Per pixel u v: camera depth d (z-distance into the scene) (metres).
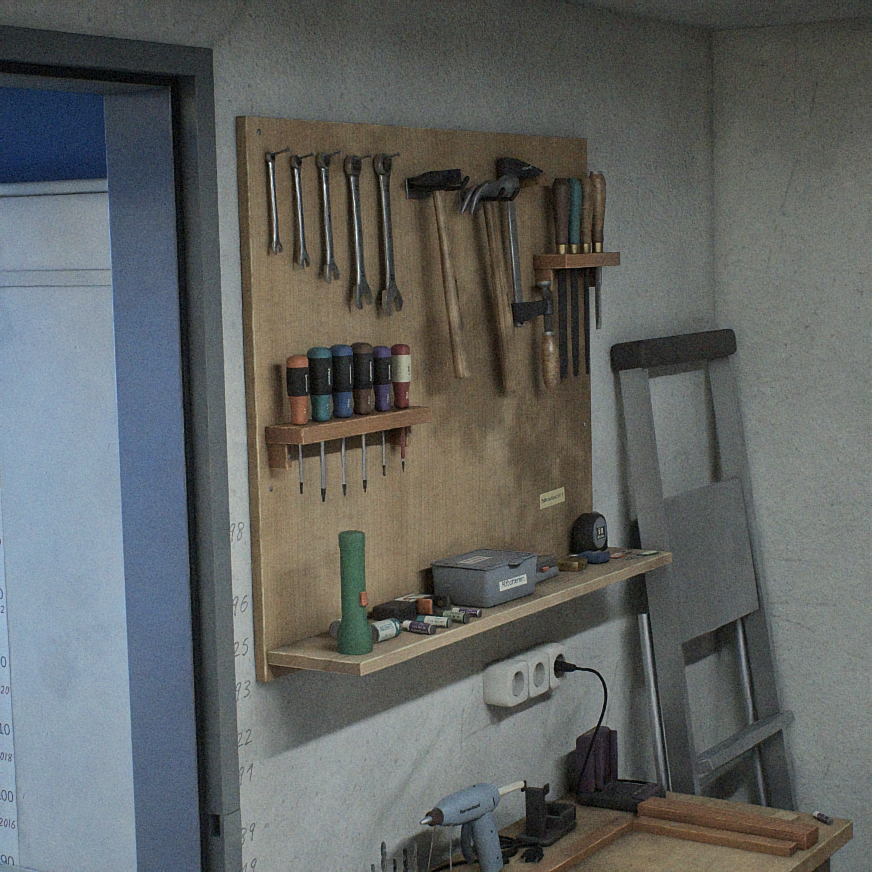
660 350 3.179
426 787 2.734
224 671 2.310
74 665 2.529
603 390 3.161
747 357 3.506
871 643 3.428
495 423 2.828
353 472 2.516
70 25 2.055
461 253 2.727
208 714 2.316
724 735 3.615
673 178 3.360
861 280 3.367
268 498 2.359
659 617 3.161
